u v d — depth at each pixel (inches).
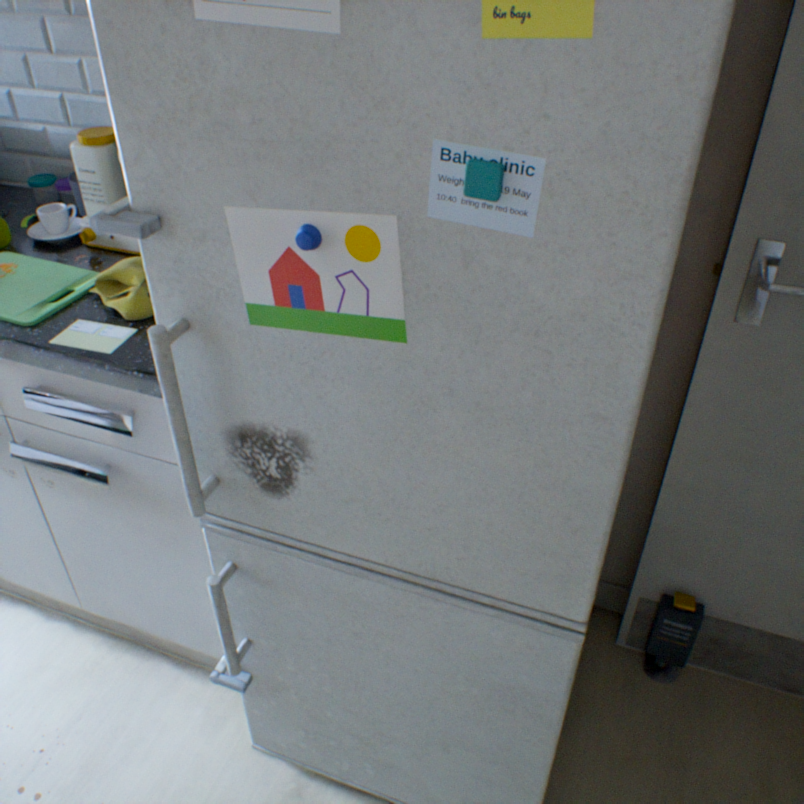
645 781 59.87
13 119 66.65
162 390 35.57
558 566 35.94
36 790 59.05
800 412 50.32
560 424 31.18
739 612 62.36
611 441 30.73
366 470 37.02
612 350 28.36
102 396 47.84
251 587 46.87
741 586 60.70
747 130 46.12
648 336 27.52
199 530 52.42
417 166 27.03
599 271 26.77
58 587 65.78
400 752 52.00
